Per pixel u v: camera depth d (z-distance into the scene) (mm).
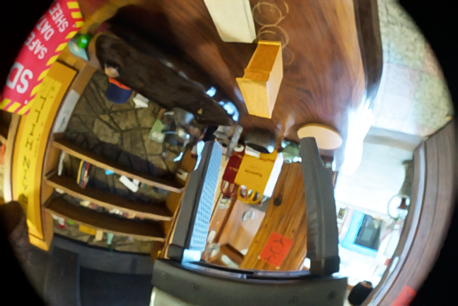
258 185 760
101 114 936
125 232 999
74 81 512
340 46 118
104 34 149
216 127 757
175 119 558
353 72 144
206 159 118
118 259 1078
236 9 118
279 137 576
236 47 219
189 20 172
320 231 64
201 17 162
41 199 401
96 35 145
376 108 722
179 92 409
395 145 839
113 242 1106
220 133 671
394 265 363
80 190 743
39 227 330
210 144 127
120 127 1082
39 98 305
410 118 454
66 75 439
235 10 120
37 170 379
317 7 81
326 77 192
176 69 277
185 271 60
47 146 445
